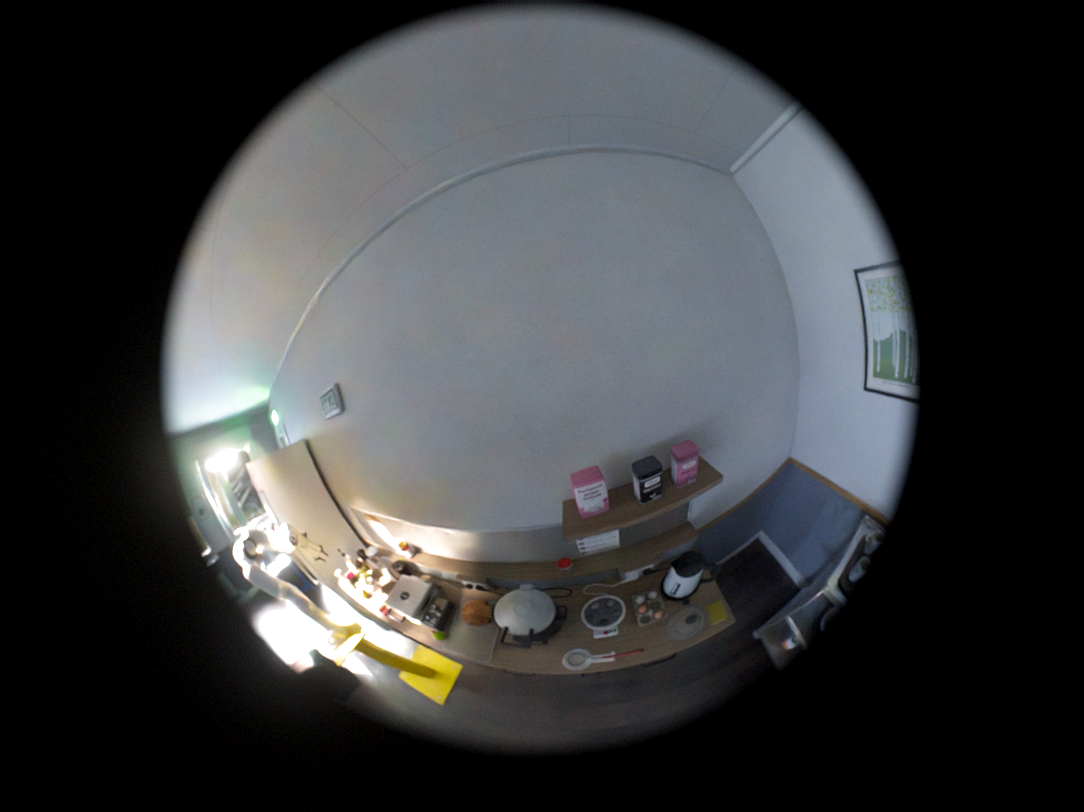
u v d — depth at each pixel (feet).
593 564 1.931
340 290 1.987
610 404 1.848
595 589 1.709
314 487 2.251
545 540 2.132
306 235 0.807
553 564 2.119
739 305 1.532
